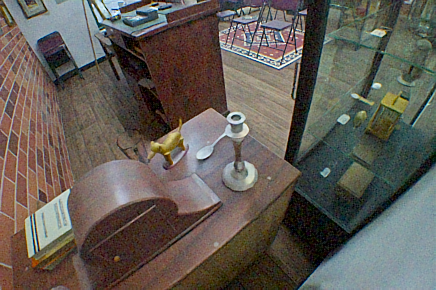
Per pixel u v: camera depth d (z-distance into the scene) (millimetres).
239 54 2913
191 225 484
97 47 3446
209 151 659
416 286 161
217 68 1567
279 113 1929
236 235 485
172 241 464
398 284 197
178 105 1530
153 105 1949
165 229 410
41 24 2653
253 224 529
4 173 791
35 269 450
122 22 1390
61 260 464
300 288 852
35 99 1816
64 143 2055
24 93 1579
